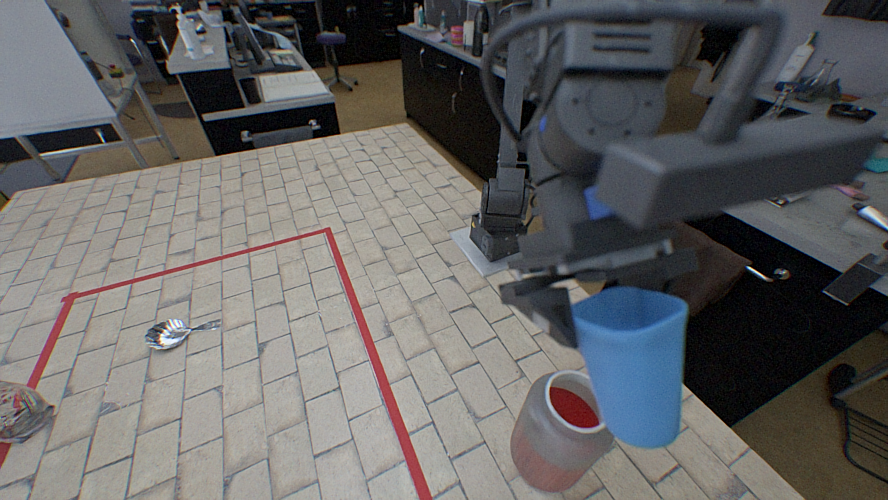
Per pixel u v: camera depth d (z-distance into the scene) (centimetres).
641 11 12.8
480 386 54.5
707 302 104.9
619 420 23.9
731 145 13.6
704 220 105.9
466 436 48.9
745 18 11.7
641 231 24.0
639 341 20.6
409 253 78.0
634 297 26.3
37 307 65.9
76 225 85.1
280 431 49.3
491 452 47.3
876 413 138.7
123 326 62.7
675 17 12.5
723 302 108.1
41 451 47.2
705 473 45.6
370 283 71.0
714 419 50.8
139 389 53.8
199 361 57.5
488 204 64.6
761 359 103.0
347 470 45.6
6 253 77.3
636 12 12.9
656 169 12.2
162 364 57.0
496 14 237.1
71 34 200.4
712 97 405.8
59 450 47.3
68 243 80.0
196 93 144.2
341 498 43.3
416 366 57.0
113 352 58.7
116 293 68.6
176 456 46.8
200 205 91.9
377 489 44.1
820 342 89.1
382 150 117.3
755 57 12.0
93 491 43.7
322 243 80.4
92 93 185.7
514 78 61.6
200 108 148.0
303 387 54.2
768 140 13.9
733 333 108.1
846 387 138.1
